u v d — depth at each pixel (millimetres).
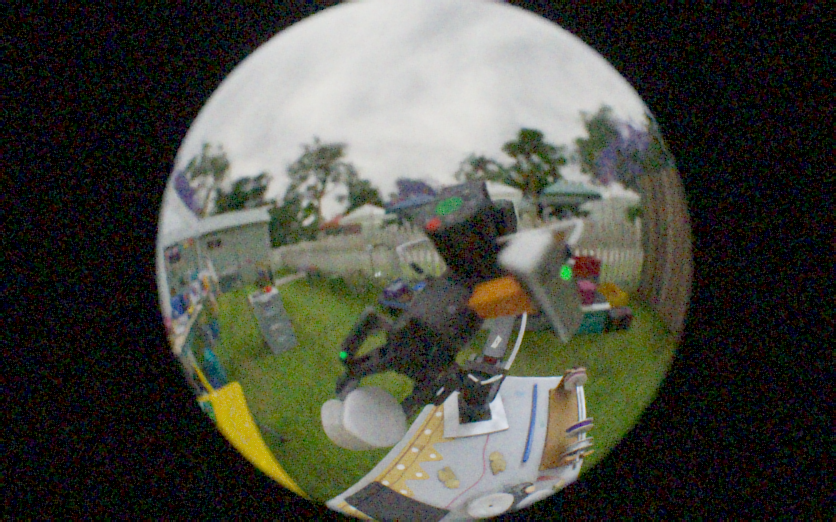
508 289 110
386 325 144
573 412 160
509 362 255
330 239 3645
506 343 313
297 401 652
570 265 1059
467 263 143
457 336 132
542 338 1210
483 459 144
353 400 105
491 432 213
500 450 156
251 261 4223
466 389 252
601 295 1005
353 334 125
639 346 389
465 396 264
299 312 2177
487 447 176
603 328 928
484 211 122
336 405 108
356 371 121
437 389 167
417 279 2635
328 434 81
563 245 82
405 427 111
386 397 135
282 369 936
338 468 246
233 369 600
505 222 170
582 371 211
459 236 123
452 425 254
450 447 196
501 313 125
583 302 1025
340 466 266
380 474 115
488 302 123
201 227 2058
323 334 1616
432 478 111
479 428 231
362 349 1418
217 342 786
